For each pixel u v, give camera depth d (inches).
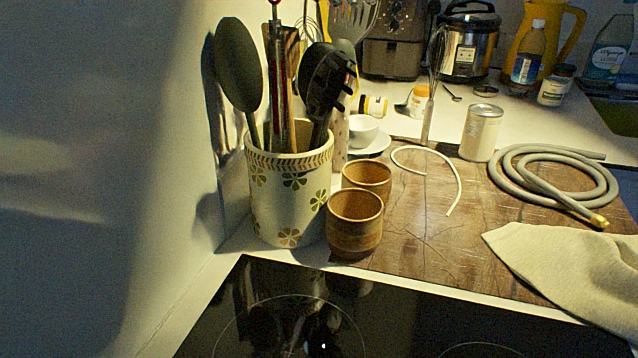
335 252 25.34
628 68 56.14
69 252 14.67
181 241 21.60
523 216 29.65
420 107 42.97
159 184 19.02
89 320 16.15
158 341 20.18
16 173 12.39
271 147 24.99
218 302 22.05
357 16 29.24
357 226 23.49
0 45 11.57
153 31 17.03
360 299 22.53
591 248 24.44
